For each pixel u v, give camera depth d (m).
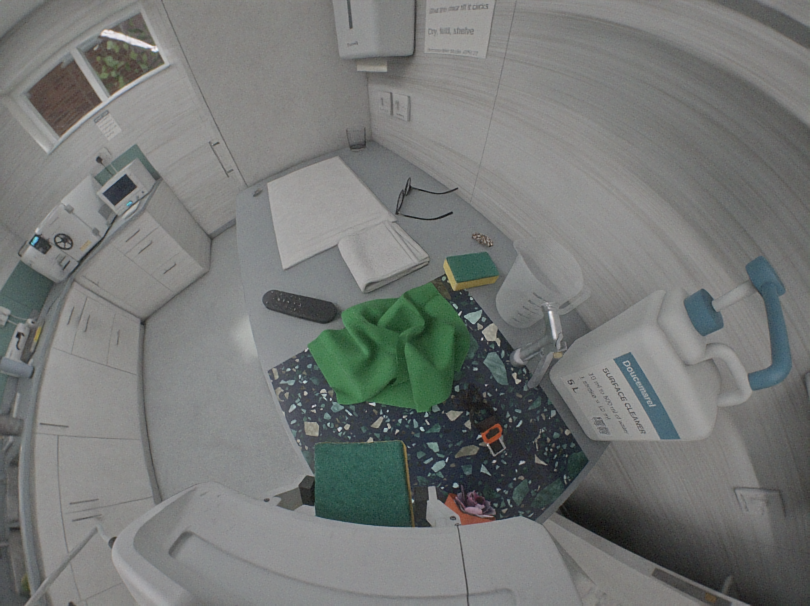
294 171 0.688
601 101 0.155
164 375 1.137
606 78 0.127
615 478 0.386
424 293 0.411
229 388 1.146
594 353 0.228
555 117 0.232
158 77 0.499
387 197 0.573
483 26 0.191
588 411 0.256
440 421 0.318
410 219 0.527
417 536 0.067
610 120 0.162
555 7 0.097
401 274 0.442
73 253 0.526
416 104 0.478
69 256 0.507
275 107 0.490
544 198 0.355
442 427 0.313
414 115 0.516
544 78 0.197
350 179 0.621
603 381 0.215
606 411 0.220
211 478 0.845
